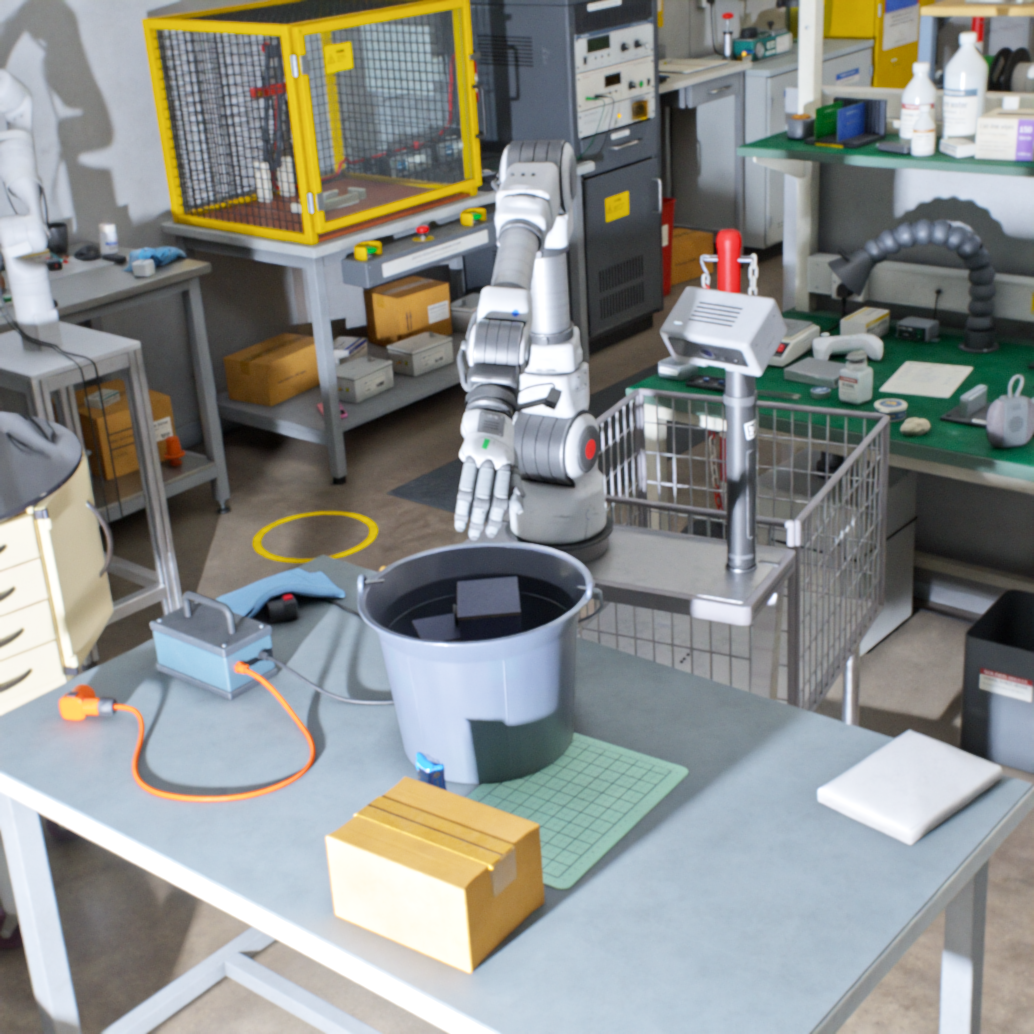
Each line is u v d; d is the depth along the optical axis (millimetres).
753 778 2073
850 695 3078
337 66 4800
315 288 4947
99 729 2290
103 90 5073
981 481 3153
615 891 1871
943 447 3152
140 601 4192
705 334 2243
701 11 7510
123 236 5240
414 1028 2819
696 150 7452
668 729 2195
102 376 5203
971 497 4024
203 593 4507
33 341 3964
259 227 5028
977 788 1999
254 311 5741
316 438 5203
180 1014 2893
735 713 2225
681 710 2240
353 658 2440
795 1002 1684
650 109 6235
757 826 1975
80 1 4950
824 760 2103
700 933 1793
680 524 4753
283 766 2167
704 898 1850
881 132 3682
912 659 3922
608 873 1904
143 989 2962
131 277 4639
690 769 2100
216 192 5113
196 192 5433
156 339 5428
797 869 1891
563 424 2441
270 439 5648
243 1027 2850
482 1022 1682
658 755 2136
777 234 7421
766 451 5259
